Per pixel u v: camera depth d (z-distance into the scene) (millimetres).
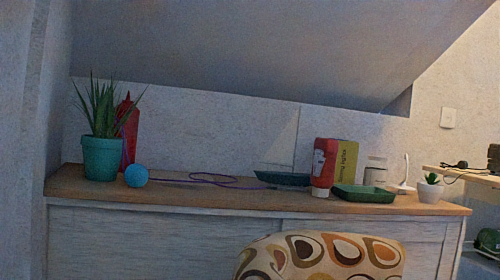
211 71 1469
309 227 1080
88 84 1272
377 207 1110
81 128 1278
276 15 1227
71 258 945
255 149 1437
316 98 1657
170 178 1196
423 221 1177
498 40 1701
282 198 1096
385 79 1548
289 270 864
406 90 1627
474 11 1202
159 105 1338
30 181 764
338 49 1381
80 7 1144
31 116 754
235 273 703
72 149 1276
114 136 1111
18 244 766
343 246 943
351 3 1185
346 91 1617
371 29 1290
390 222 1148
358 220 1114
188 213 988
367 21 1256
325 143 1153
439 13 1217
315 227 1084
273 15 1226
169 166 1364
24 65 728
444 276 1228
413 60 1441
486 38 1679
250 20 1243
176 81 1513
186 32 1278
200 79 1510
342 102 1691
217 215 1008
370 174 1357
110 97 1075
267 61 1430
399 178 1607
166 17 1212
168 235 1004
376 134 1560
